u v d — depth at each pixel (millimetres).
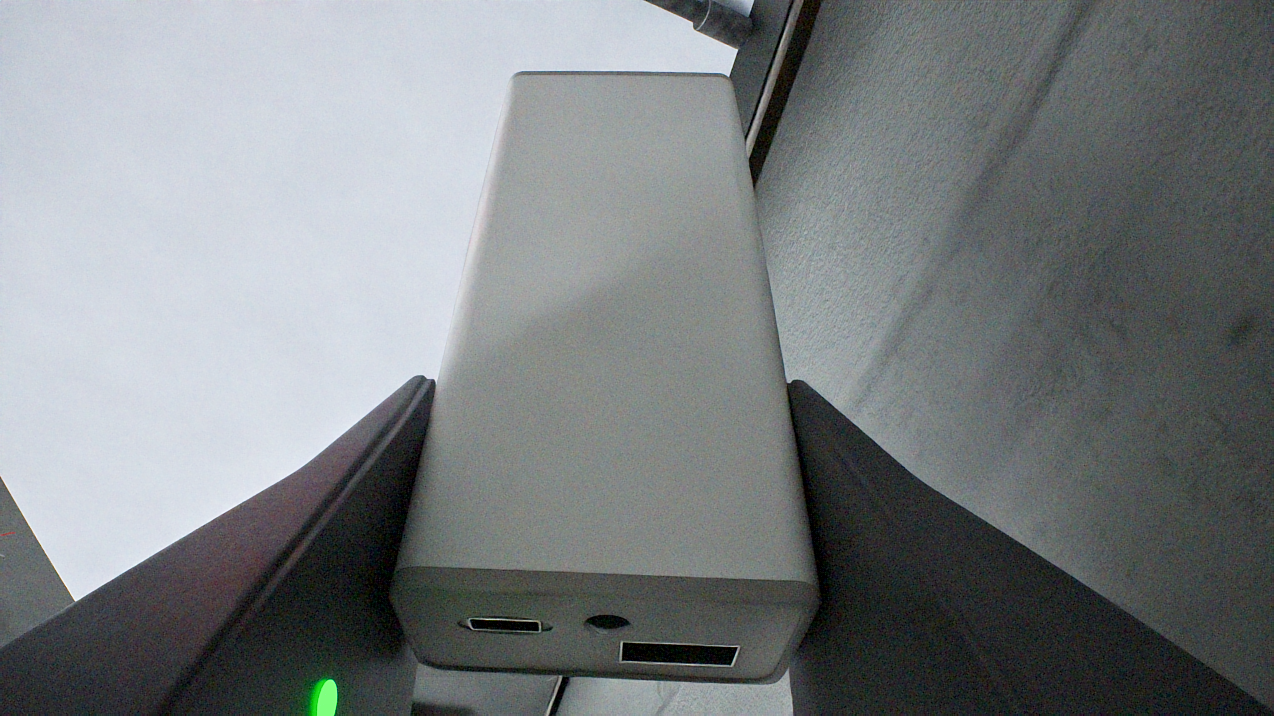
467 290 100
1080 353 128
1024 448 141
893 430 186
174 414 324
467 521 77
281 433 338
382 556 77
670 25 216
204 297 278
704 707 305
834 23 221
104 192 241
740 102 237
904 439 181
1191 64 103
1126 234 118
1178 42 105
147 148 231
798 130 245
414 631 82
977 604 51
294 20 206
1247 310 96
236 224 256
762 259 104
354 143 237
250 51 212
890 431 187
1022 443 142
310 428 337
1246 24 92
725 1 211
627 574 73
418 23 210
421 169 246
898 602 59
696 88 134
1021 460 142
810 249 234
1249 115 93
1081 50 126
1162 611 108
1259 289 94
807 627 76
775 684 243
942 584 54
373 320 293
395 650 82
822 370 223
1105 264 122
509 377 90
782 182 256
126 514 376
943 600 53
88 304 275
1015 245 145
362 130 234
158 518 380
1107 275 122
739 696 271
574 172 117
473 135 239
